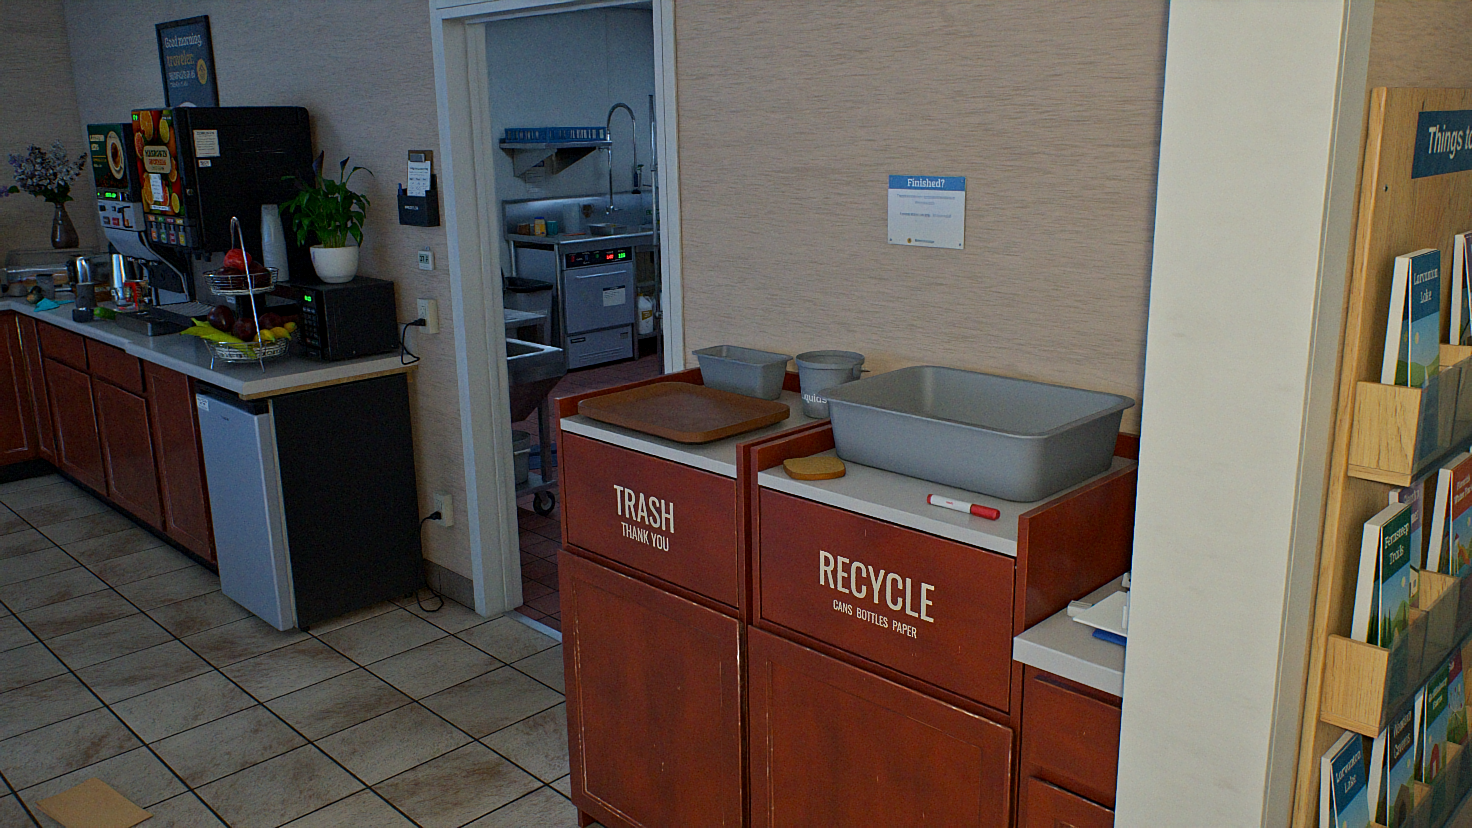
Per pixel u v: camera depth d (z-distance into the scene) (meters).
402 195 3.954
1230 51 1.132
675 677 2.500
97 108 6.058
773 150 2.796
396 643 3.961
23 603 4.357
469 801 3.030
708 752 2.467
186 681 3.719
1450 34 1.326
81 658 3.895
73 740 3.372
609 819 2.771
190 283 4.681
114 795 3.066
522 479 5.135
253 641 3.998
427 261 3.979
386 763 3.218
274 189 4.313
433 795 3.061
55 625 4.159
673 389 2.801
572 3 3.258
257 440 3.818
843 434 2.259
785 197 2.797
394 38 3.903
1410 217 1.277
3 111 6.036
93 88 6.046
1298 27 1.085
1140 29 2.115
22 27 6.037
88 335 4.865
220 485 4.125
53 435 5.648
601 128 8.096
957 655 1.960
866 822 2.168
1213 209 1.171
